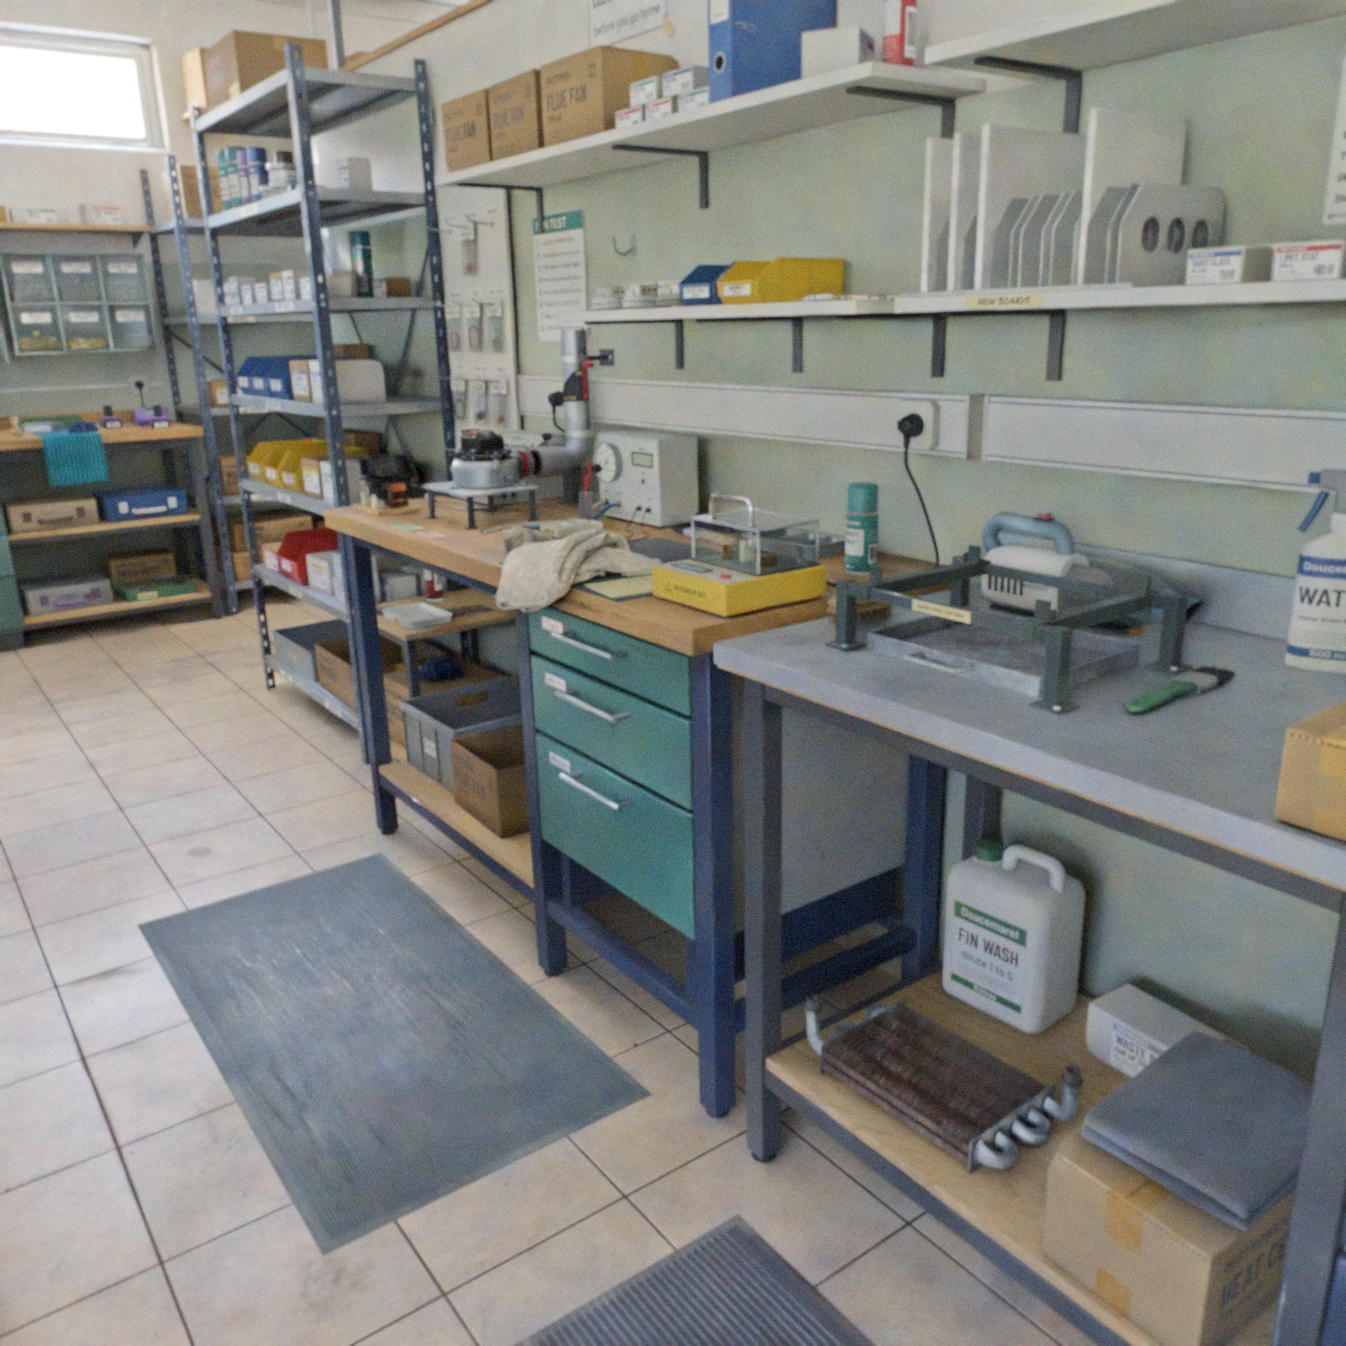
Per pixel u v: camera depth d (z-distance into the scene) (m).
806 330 2.154
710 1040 1.848
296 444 3.896
